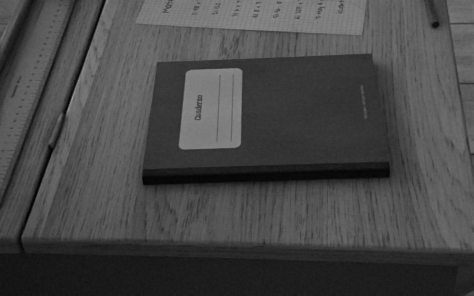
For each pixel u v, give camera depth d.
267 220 0.682
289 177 0.710
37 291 0.757
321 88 0.784
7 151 0.757
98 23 0.901
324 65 0.809
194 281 0.729
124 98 0.806
